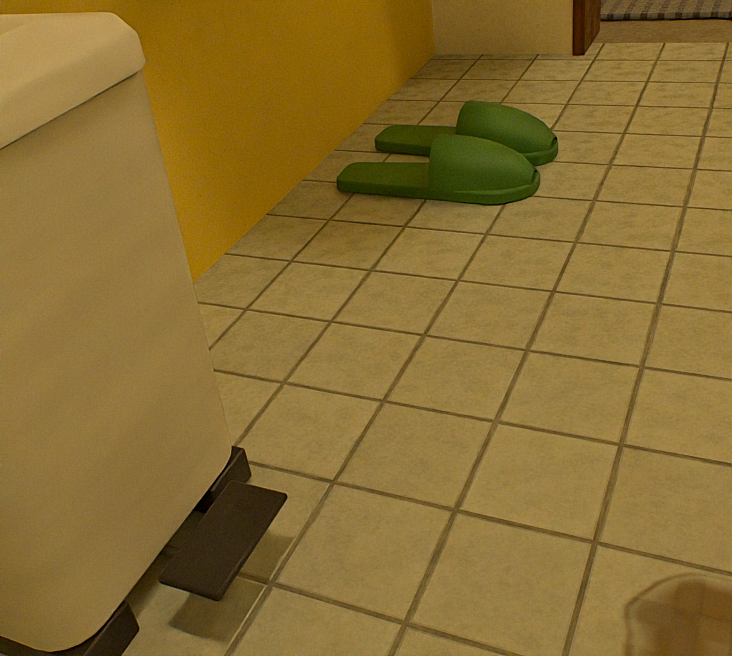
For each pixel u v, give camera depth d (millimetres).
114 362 490
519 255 889
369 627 533
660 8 1526
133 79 469
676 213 920
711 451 620
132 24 789
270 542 602
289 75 1060
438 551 576
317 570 576
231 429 712
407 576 562
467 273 873
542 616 523
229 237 984
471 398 706
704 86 1217
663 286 807
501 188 988
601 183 1004
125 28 464
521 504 601
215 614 556
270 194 1055
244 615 553
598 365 720
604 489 603
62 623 494
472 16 1447
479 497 612
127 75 459
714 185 963
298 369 771
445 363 750
